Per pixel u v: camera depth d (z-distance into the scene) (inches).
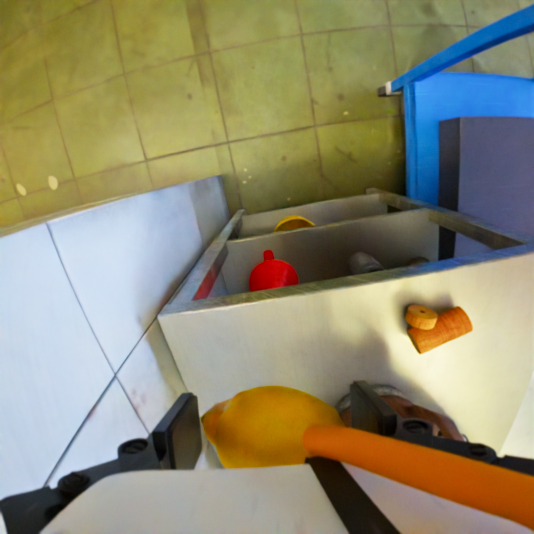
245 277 24.14
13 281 6.50
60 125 34.82
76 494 2.52
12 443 5.18
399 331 12.27
